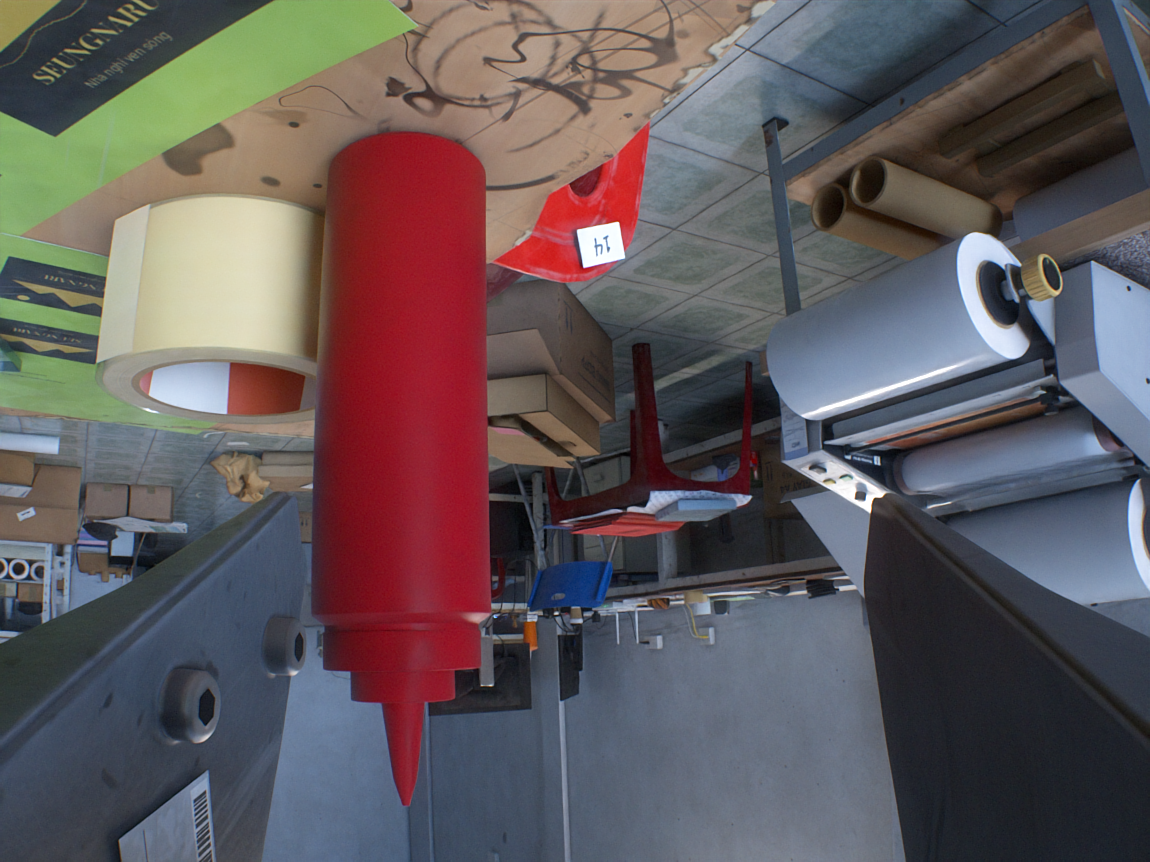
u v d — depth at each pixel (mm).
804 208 1921
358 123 270
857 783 3547
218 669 75
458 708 4581
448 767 7160
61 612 6592
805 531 3984
